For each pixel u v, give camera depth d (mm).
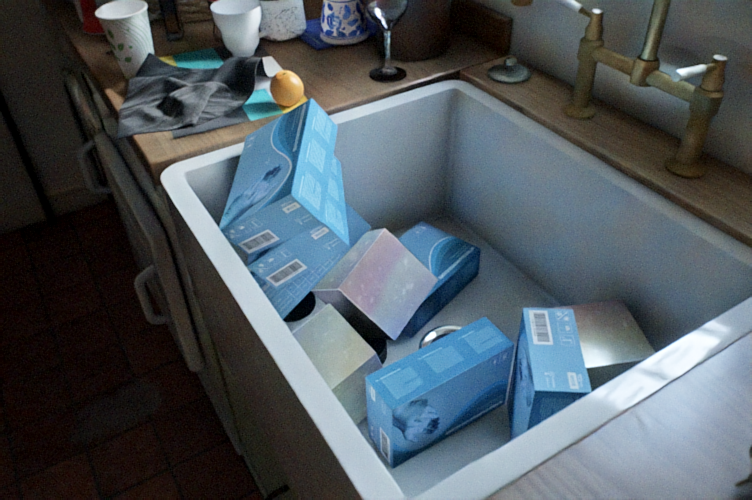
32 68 2056
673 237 762
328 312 820
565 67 1010
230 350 859
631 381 575
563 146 886
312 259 802
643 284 829
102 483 1520
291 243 781
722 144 823
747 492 480
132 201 1272
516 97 980
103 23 1003
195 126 938
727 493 480
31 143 2178
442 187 1149
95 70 1105
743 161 806
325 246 790
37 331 1909
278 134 833
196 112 946
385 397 728
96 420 1658
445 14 1064
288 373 594
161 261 1226
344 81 1042
